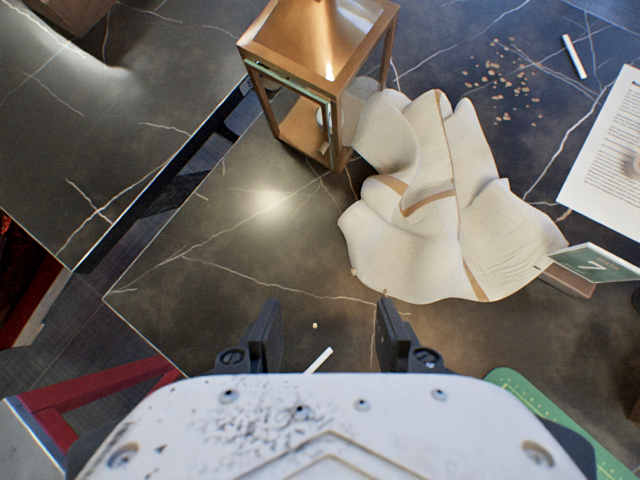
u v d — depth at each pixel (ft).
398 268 1.207
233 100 1.502
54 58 1.564
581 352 1.118
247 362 0.345
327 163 1.243
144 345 3.606
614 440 1.051
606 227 1.211
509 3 1.471
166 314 1.240
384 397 0.231
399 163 1.241
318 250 1.260
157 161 1.397
